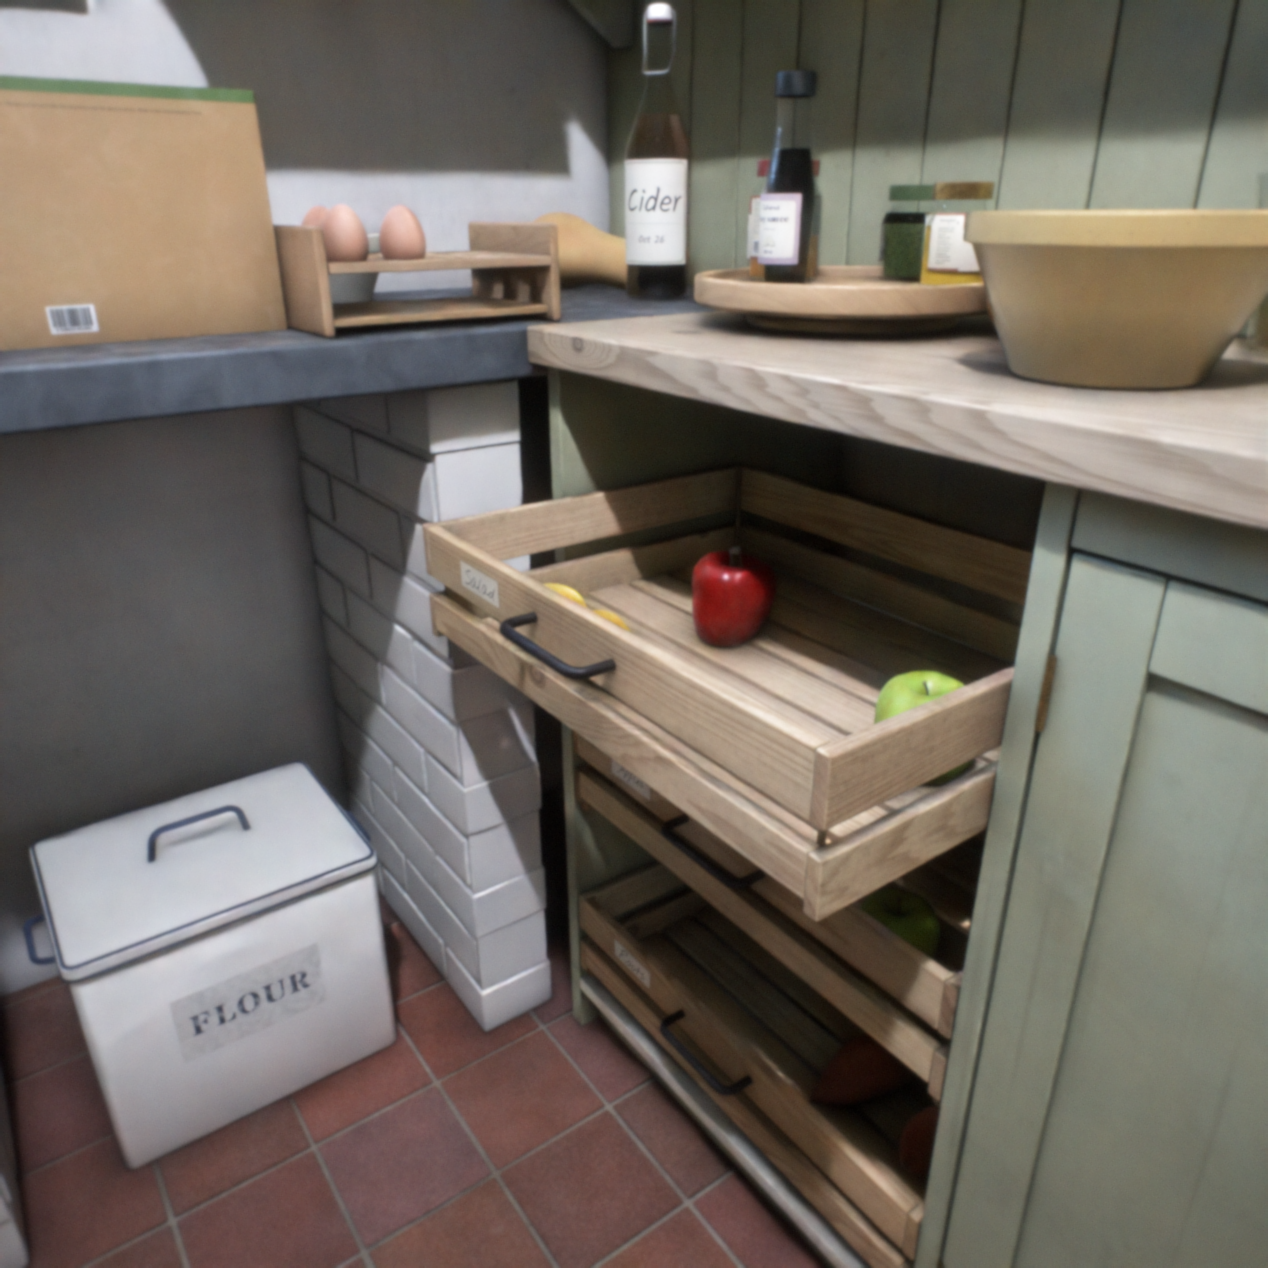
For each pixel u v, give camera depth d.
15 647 1.232
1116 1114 0.638
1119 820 0.585
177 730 1.388
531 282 1.003
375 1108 1.192
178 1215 1.068
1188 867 0.557
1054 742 0.602
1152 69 0.846
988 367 0.693
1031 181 0.957
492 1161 1.126
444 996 1.361
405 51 1.273
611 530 1.050
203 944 1.071
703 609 0.902
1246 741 0.513
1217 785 0.532
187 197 0.845
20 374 0.725
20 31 1.044
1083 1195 0.677
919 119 1.040
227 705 1.419
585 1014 1.306
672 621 0.981
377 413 1.082
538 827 1.236
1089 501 0.545
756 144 1.236
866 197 1.119
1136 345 0.577
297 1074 1.204
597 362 0.866
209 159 0.846
